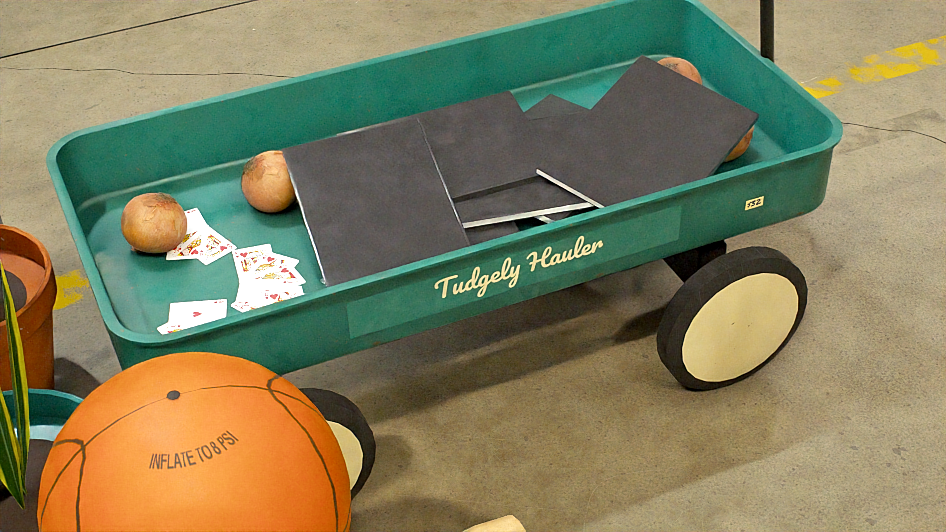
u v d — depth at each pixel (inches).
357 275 62.23
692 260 68.50
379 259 62.74
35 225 81.23
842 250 78.27
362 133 66.71
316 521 40.79
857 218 80.50
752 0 100.36
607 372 71.02
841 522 63.23
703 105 67.96
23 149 87.28
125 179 68.46
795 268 66.94
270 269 63.97
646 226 62.61
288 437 40.80
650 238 63.17
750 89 71.80
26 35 98.24
